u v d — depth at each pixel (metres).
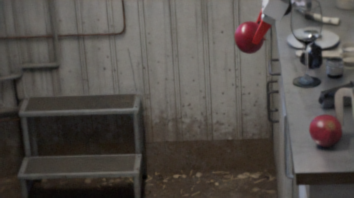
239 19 3.925
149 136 4.149
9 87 4.084
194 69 4.021
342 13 3.242
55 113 3.919
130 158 3.939
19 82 4.073
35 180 4.192
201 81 4.042
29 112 3.924
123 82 4.056
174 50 3.985
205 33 3.950
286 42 3.049
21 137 4.174
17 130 4.165
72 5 3.927
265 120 4.104
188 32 3.956
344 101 2.628
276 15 2.396
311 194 2.374
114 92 4.073
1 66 4.047
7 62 4.038
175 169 4.216
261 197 3.994
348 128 2.528
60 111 3.918
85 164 3.918
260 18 2.513
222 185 4.093
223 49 3.980
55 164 3.926
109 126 4.142
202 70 4.022
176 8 3.916
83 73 4.041
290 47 3.013
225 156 4.181
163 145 4.170
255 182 4.094
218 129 4.129
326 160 2.387
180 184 4.118
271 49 3.973
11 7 3.939
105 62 4.023
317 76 2.817
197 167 4.208
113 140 4.168
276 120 3.468
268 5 2.388
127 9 3.925
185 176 4.168
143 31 3.956
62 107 3.939
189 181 4.136
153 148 4.178
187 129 4.134
